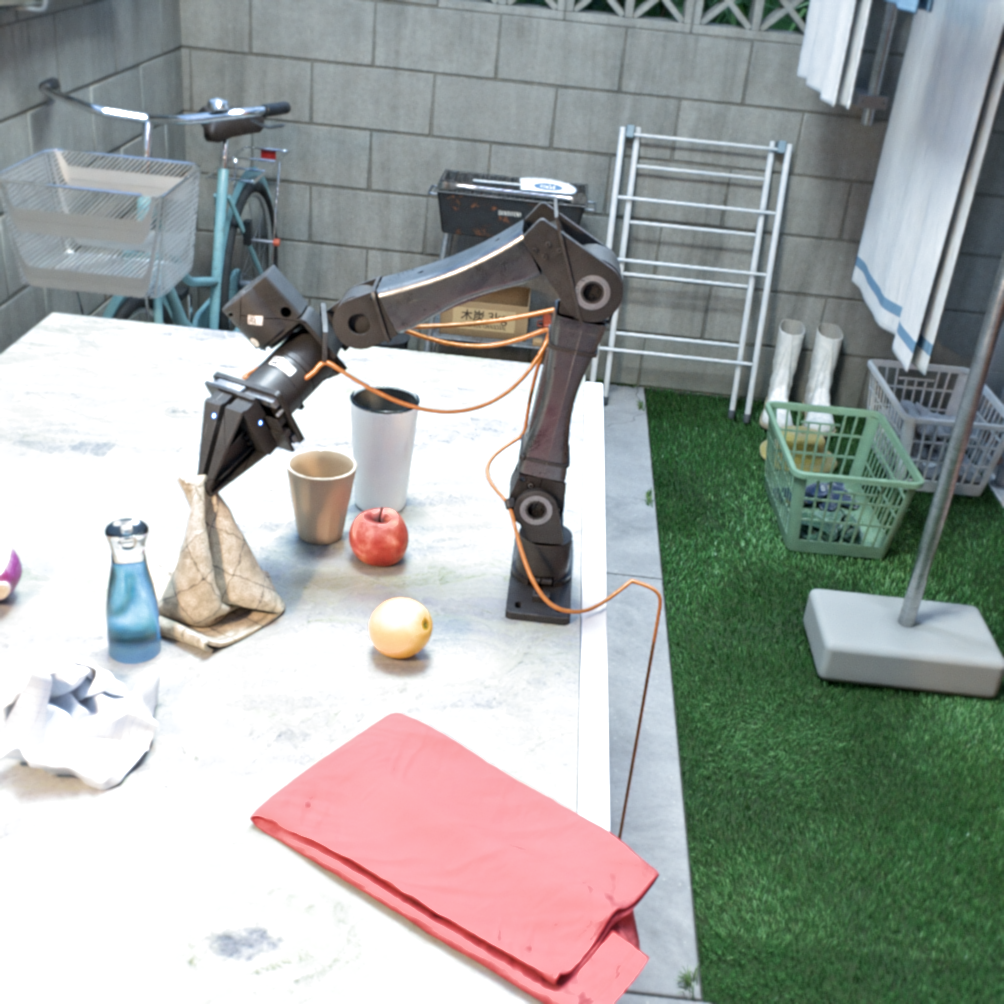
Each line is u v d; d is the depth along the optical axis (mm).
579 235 1297
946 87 2950
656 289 4177
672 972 2020
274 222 3826
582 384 2037
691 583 3150
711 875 2241
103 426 1731
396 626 1254
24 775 1085
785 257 4097
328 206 4115
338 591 1401
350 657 1288
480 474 1702
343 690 1236
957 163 2781
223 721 1176
